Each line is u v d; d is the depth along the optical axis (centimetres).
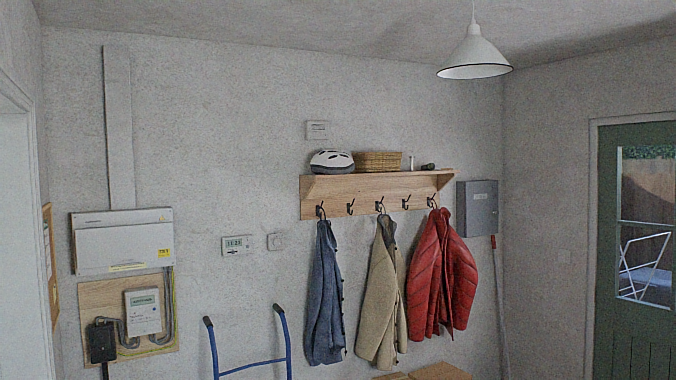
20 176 128.4
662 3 163.4
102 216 179.1
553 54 247.3
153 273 197.0
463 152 286.4
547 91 271.5
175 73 198.5
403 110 261.4
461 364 294.7
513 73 293.2
